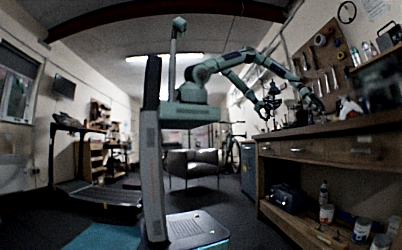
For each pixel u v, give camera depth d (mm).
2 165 614
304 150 762
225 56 828
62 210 1166
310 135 718
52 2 820
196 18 1771
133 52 2432
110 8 1322
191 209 1751
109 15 1264
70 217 1085
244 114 3454
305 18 1137
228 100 5004
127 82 3734
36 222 713
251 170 1905
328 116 1075
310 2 982
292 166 1465
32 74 1169
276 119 2040
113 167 2826
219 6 1364
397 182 373
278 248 840
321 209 745
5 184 604
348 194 784
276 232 1066
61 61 1701
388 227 277
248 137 3225
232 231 1197
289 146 927
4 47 547
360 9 492
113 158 3124
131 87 4119
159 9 1350
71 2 984
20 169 891
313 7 970
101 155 2571
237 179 3229
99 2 1174
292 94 1621
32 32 919
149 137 748
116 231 1063
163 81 3918
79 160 2009
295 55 1427
